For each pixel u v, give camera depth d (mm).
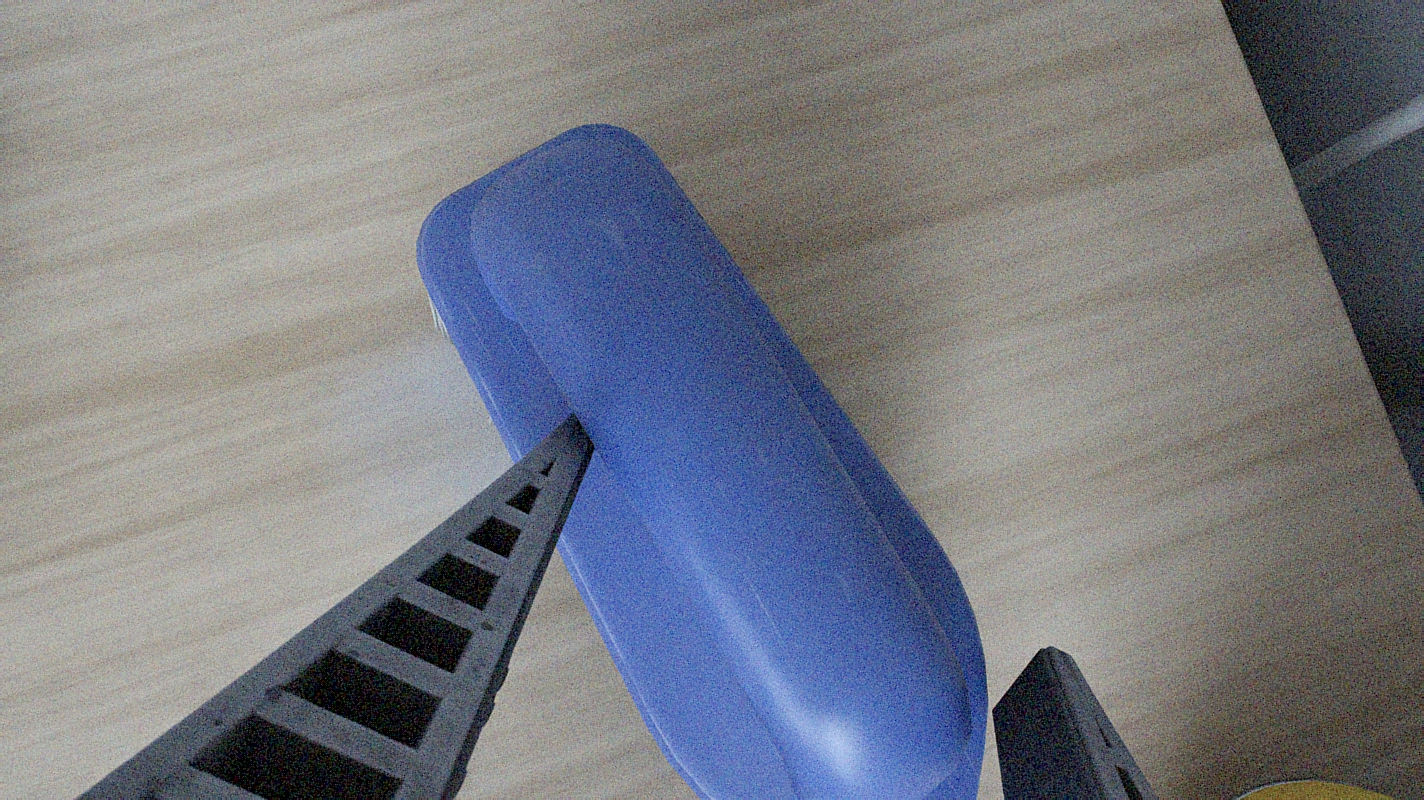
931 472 215
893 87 224
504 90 215
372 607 103
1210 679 216
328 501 203
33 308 201
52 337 201
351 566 202
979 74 226
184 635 197
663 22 220
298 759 88
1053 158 226
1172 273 225
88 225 204
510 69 216
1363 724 218
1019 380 219
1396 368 306
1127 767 145
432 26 215
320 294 207
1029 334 220
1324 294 228
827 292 217
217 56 210
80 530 197
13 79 206
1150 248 225
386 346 207
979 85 226
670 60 220
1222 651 217
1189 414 222
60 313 202
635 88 218
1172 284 225
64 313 202
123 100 207
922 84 225
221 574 199
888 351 217
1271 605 219
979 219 222
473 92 215
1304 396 225
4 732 192
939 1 227
